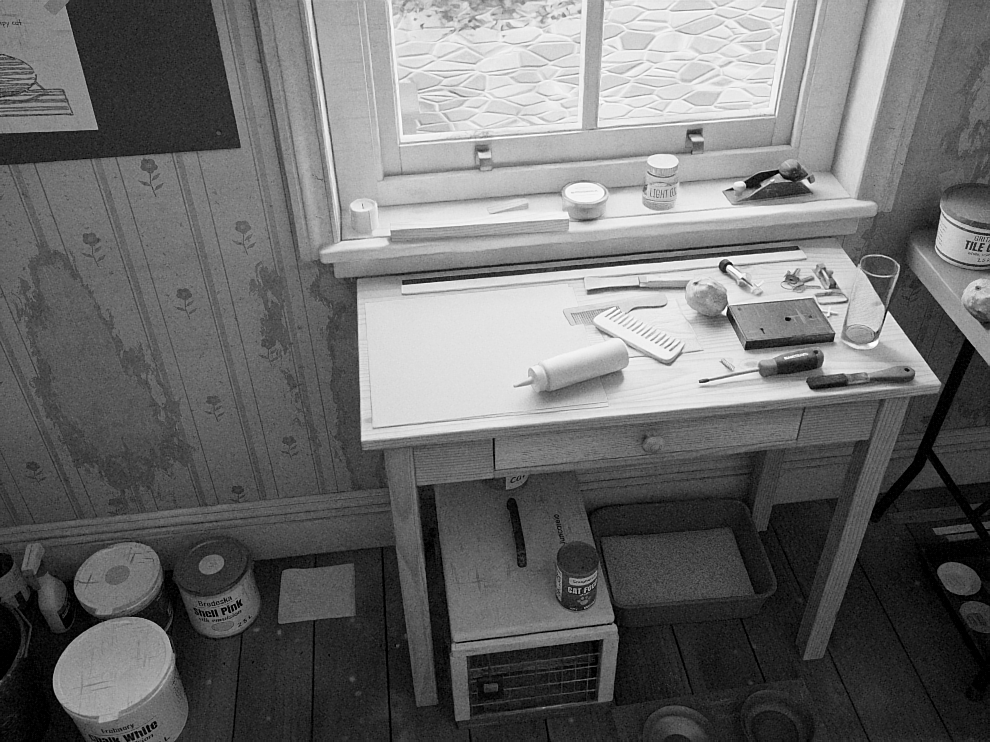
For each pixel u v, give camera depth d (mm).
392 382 1578
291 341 1924
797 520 2353
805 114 1859
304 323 1900
